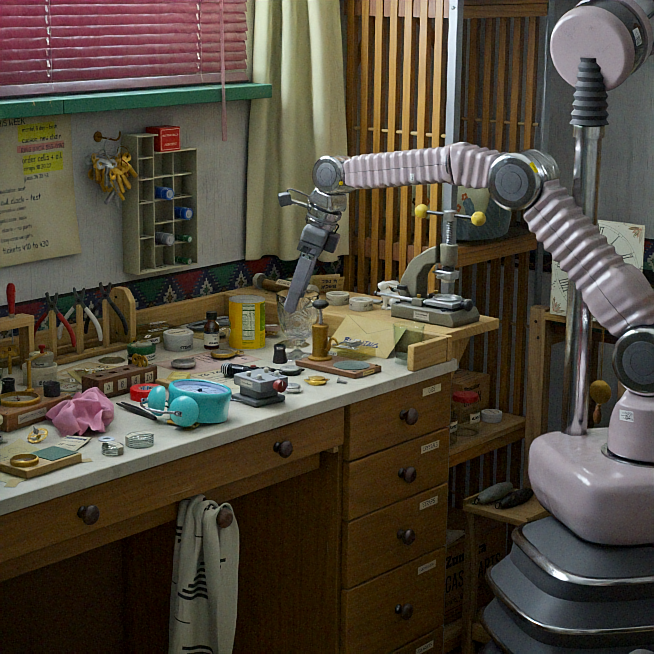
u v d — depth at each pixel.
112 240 3.290
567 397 2.921
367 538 3.049
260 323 3.233
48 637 3.301
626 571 2.698
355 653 3.078
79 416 2.657
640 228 3.422
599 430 2.966
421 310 3.263
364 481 3.013
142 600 3.412
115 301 3.228
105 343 3.182
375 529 3.065
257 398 2.819
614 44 2.739
